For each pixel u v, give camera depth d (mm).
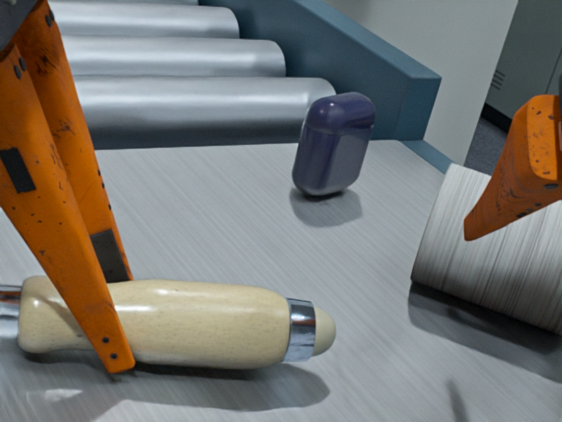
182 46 747
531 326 495
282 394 401
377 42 739
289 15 798
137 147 662
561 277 459
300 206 554
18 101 312
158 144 668
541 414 430
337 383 416
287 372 415
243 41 785
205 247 490
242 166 583
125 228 489
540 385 450
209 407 383
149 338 379
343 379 419
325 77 764
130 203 512
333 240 528
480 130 2966
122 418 366
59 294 359
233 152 598
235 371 407
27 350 378
